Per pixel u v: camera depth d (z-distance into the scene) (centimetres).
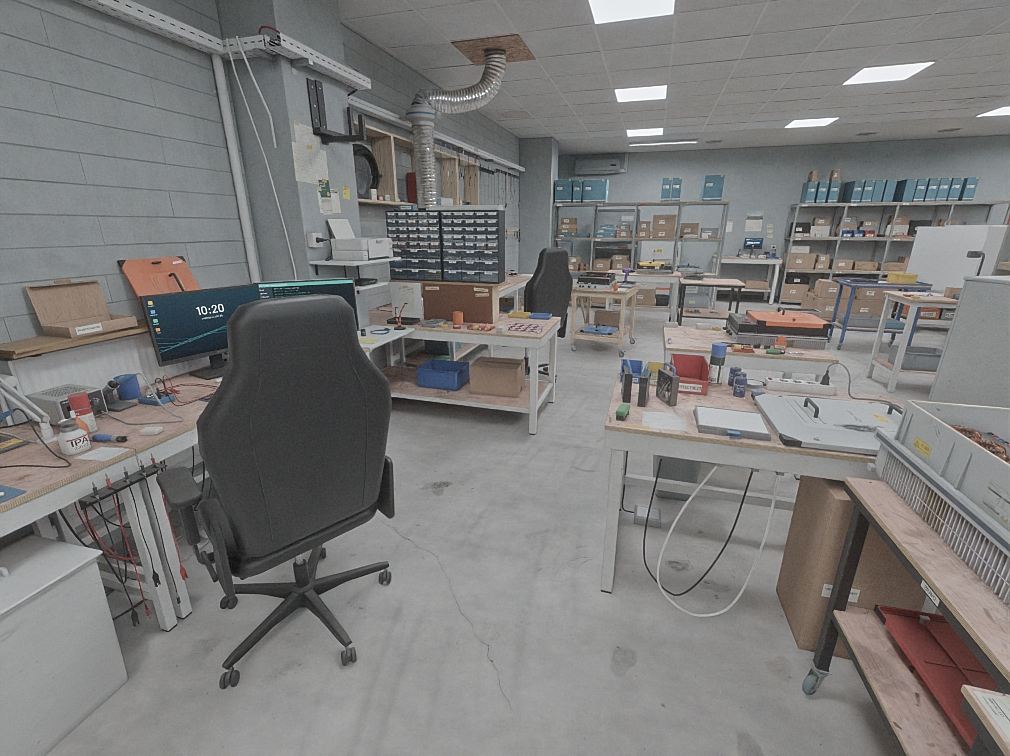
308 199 279.5
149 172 227.1
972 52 411.2
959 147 808.5
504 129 727.1
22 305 186.0
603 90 519.7
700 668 164.3
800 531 178.1
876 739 142.5
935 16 339.6
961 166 815.0
